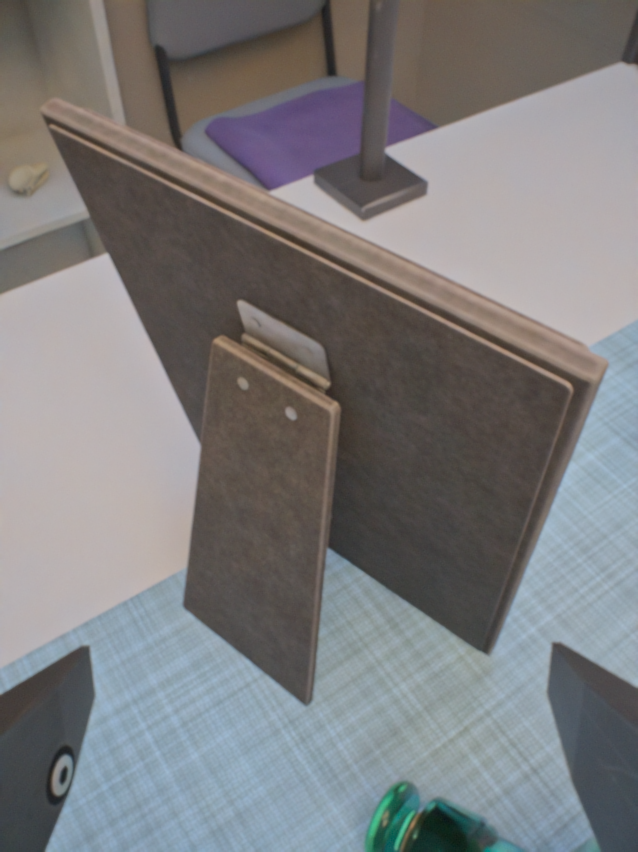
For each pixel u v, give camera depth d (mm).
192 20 1330
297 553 236
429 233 494
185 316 233
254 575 261
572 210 515
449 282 152
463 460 184
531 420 152
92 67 1101
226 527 256
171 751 276
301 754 277
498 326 140
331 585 323
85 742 278
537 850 257
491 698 292
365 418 203
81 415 385
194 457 369
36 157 1317
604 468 367
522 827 261
